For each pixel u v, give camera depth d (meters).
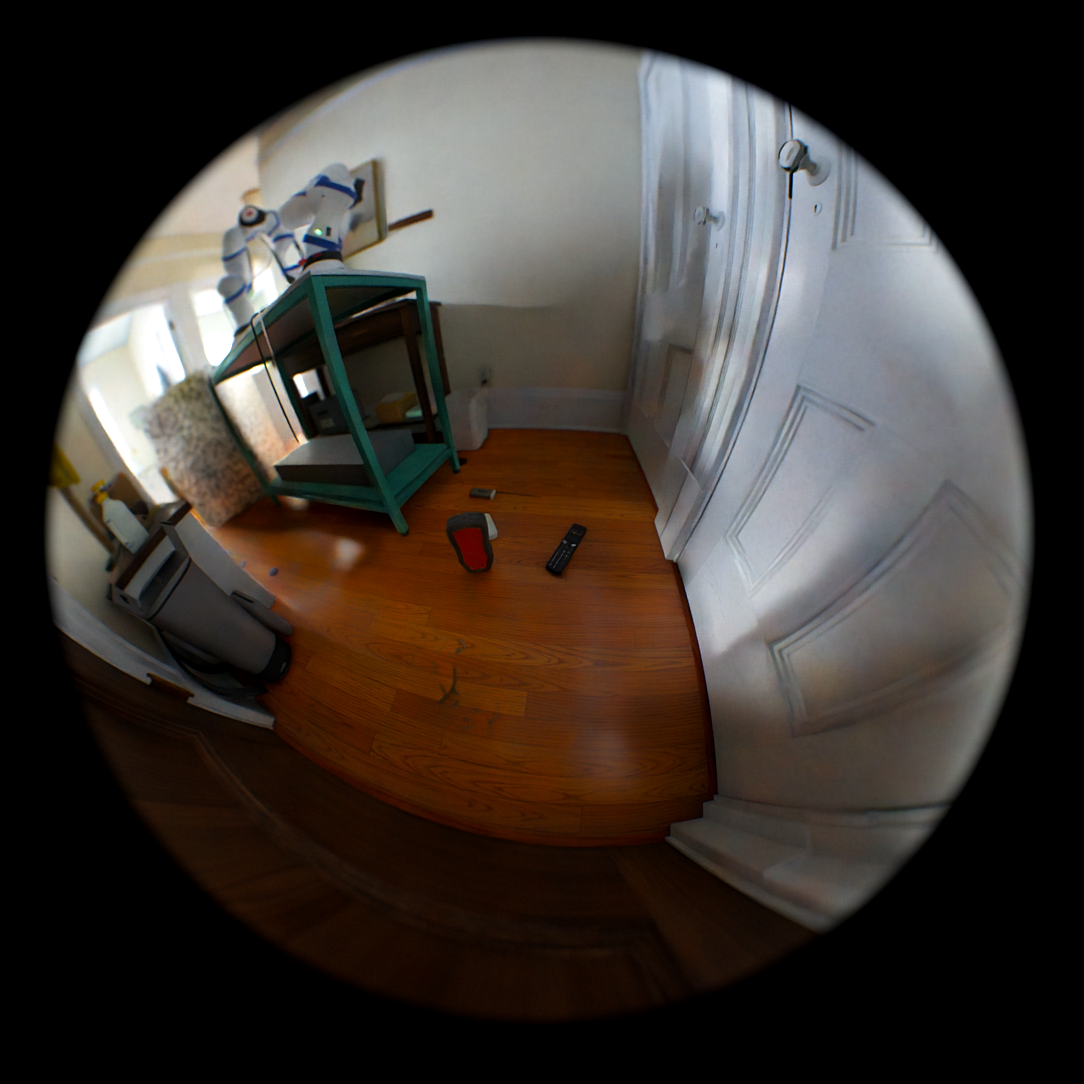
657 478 0.876
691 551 0.596
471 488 0.992
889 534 0.108
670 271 0.526
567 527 0.817
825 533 0.200
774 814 0.124
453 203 0.548
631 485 0.990
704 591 0.511
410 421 1.158
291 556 0.729
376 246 0.664
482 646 0.536
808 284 0.129
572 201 0.544
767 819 0.121
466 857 0.165
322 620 0.552
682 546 0.648
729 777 0.249
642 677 0.469
